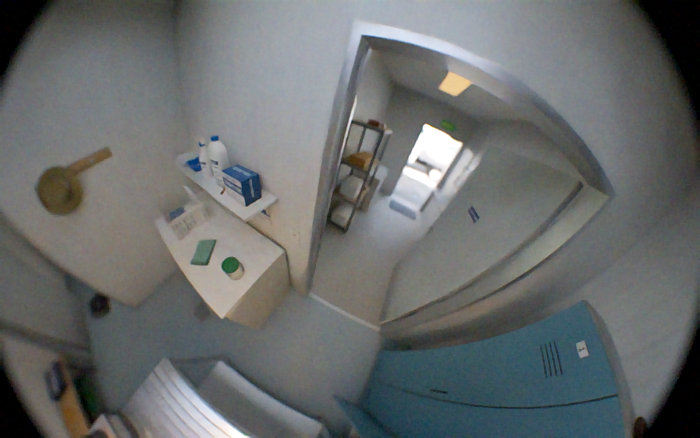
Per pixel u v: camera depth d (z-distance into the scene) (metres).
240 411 0.512
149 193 0.758
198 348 0.841
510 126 1.111
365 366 1.176
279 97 0.438
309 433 0.518
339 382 1.017
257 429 0.445
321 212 0.716
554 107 0.117
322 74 0.343
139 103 0.380
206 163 0.686
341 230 2.606
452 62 0.215
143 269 0.819
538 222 0.353
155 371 0.233
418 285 1.220
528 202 0.431
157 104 0.510
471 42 0.148
